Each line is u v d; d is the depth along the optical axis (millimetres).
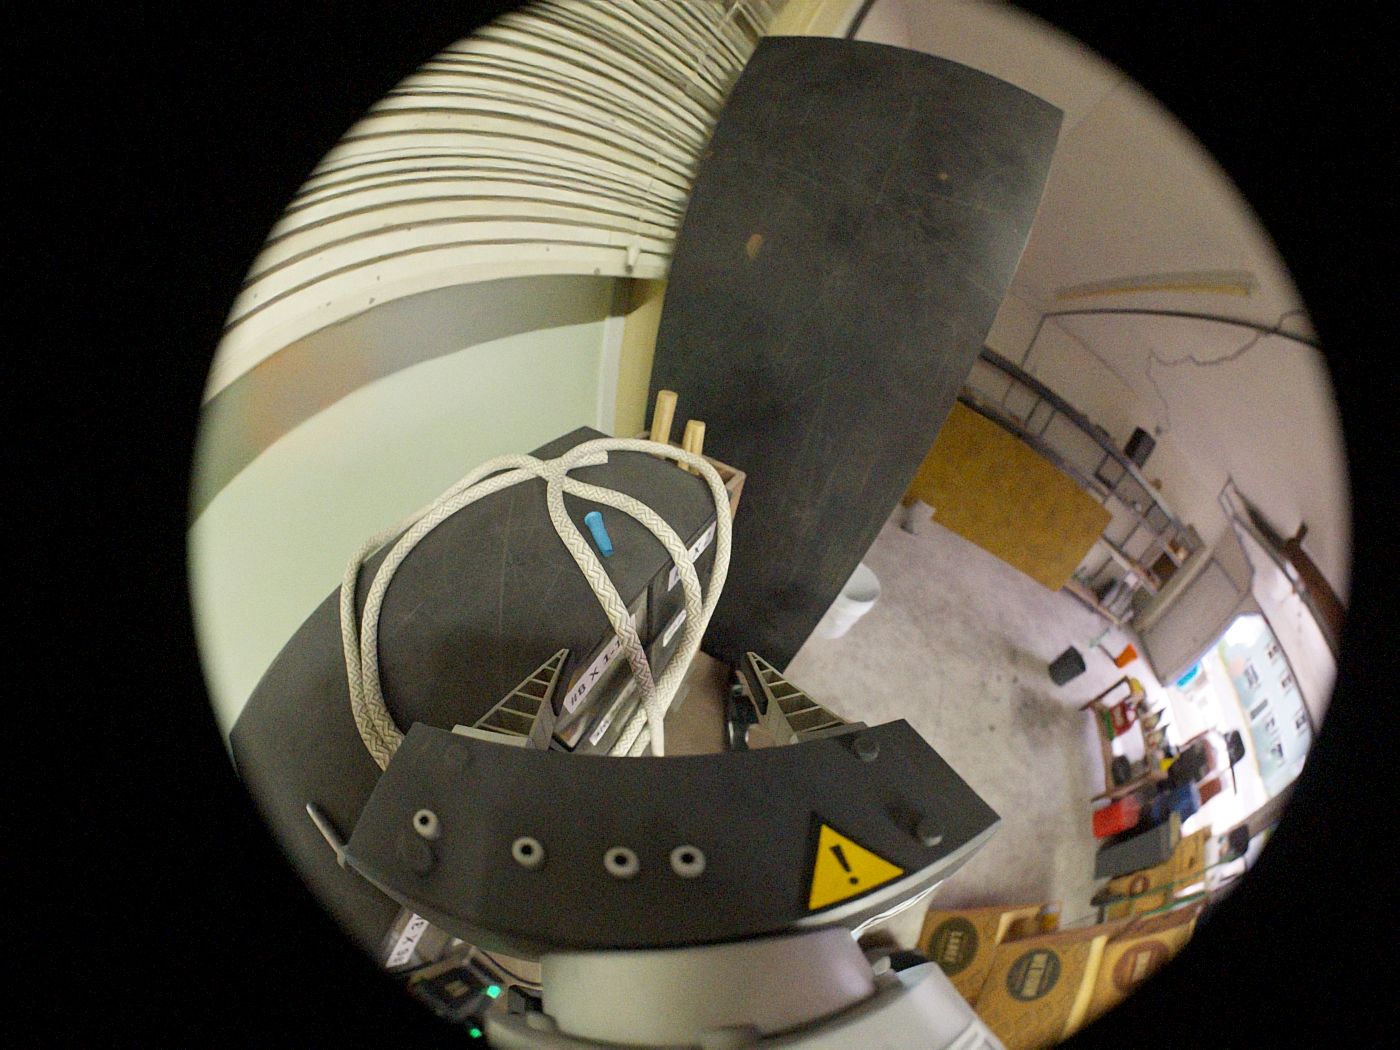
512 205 113
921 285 219
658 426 313
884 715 1514
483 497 167
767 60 89
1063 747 1486
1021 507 2861
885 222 195
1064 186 451
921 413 285
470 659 101
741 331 299
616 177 167
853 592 1881
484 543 145
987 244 173
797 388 315
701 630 237
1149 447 1962
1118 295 892
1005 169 116
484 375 250
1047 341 2304
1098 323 1445
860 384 291
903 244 203
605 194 178
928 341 246
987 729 1547
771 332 291
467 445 270
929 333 242
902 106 106
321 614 60
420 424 197
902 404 287
